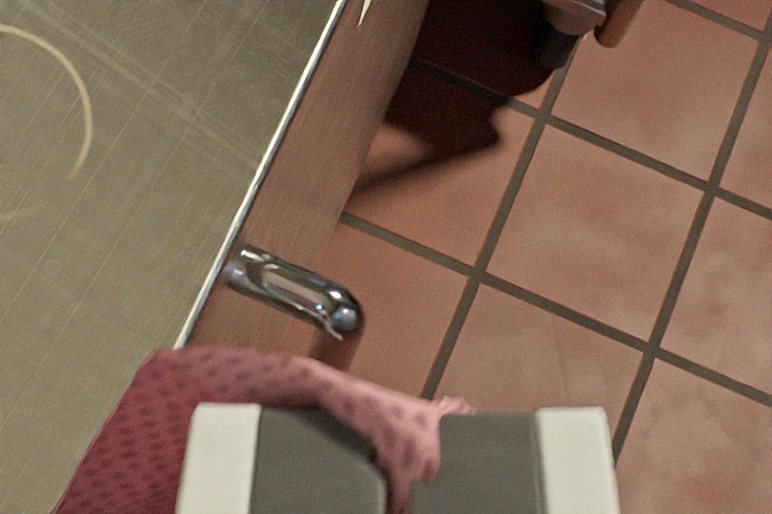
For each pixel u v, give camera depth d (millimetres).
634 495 1494
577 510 128
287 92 568
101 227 547
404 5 1041
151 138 558
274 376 141
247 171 558
